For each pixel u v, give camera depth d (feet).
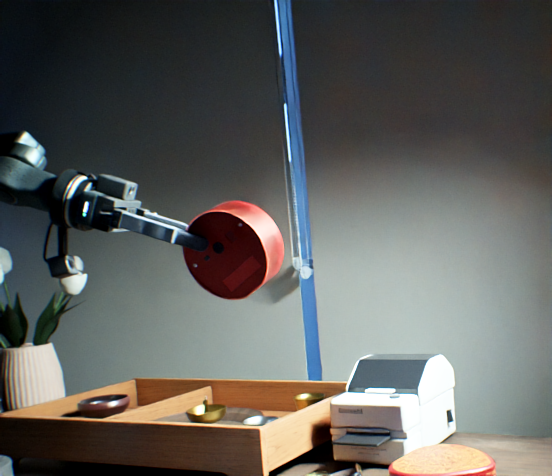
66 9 5.575
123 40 5.396
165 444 3.522
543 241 4.292
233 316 5.281
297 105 5.113
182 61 5.207
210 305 5.355
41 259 5.991
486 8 4.284
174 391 4.766
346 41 4.671
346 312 4.892
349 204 4.792
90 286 5.812
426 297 4.638
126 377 5.767
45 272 5.990
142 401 4.894
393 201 4.659
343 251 4.849
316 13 4.736
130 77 5.410
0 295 6.226
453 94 4.419
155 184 5.434
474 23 4.322
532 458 3.491
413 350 4.718
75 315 5.912
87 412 4.210
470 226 4.465
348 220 4.808
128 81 5.422
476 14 4.312
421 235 4.605
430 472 2.781
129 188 2.933
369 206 4.733
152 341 5.619
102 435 3.692
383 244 4.722
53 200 2.857
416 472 2.793
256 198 5.086
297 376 5.112
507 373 4.473
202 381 4.658
